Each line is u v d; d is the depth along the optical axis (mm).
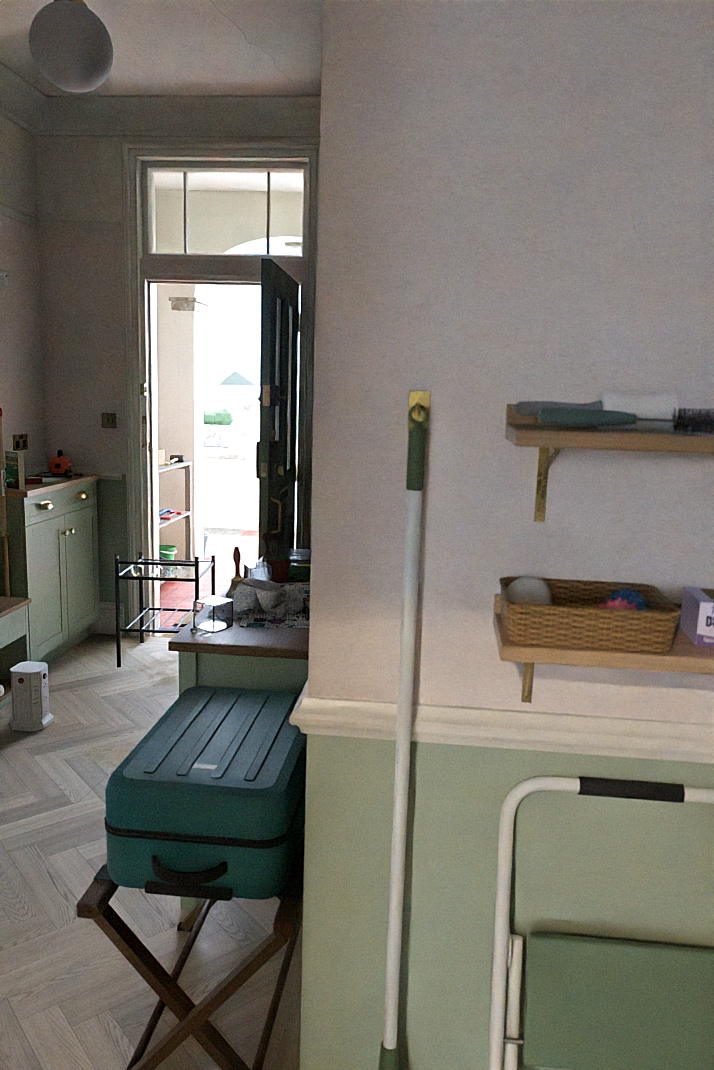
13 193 4132
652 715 1258
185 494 6176
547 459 1204
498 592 1250
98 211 4345
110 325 4444
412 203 1165
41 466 4560
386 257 1181
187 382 6304
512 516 1227
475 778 1305
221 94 4026
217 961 2086
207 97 4047
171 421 6370
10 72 3791
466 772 1305
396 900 1287
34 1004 1923
